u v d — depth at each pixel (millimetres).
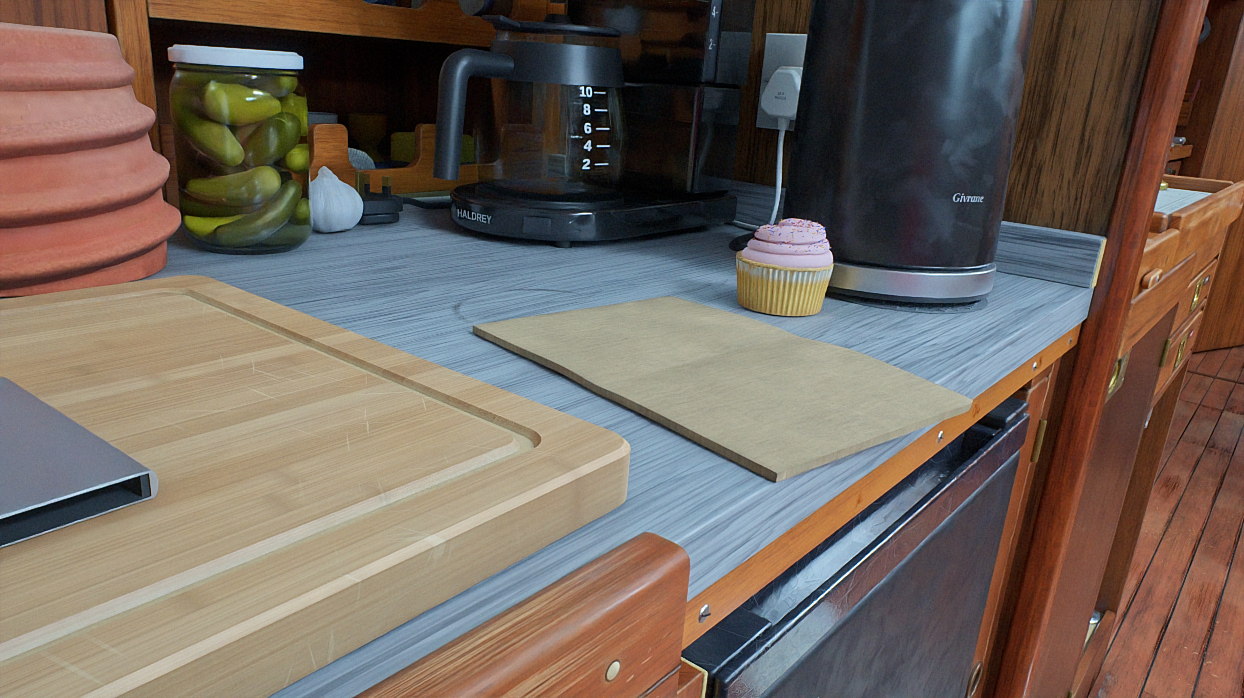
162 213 534
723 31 763
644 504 291
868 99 548
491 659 201
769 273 527
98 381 305
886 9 531
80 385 301
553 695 216
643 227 736
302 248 634
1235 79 3397
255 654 185
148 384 306
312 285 535
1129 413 1013
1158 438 1520
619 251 701
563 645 214
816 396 388
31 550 203
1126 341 795
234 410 289
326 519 227
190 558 204
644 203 746
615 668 235
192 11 686
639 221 729
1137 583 1979
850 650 458
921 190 554
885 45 537
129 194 489
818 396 388
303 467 253
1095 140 677
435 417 295
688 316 503
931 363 465
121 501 225
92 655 170
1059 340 655
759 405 372
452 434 282
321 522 226
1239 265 3839
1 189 446
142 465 229
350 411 295
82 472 224
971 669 759
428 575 221
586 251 692
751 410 366
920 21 530
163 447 259
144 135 518
